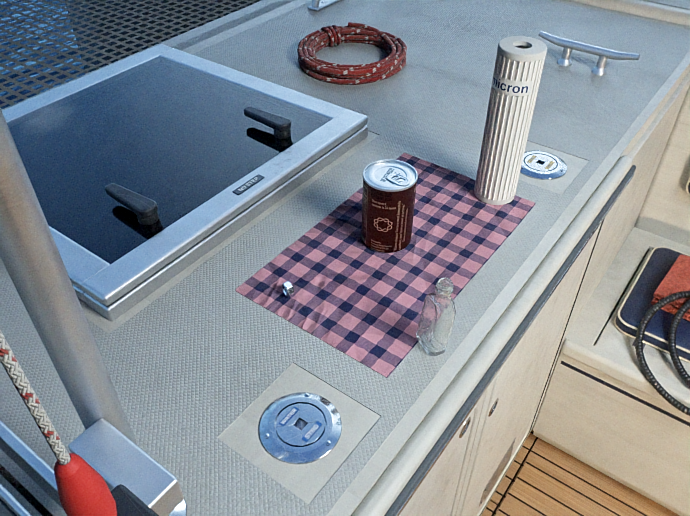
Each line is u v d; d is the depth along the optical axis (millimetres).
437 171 1066
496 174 955
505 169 947
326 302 830
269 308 822
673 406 1308
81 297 828
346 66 1319
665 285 1463
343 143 1100
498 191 974
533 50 835
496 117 900
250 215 961
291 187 1021
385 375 738
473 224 954
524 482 1646
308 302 830
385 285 854
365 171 866
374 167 871
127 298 814
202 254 904
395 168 870
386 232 876
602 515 1577
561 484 1641
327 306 824
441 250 908
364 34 1468
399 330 792
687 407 1294
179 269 875
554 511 1585
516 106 875
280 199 1010
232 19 2067
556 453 1715
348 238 931
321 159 1062
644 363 1358
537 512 1584
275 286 854
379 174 859
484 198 990
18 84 1977
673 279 1477
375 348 770
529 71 841
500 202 986
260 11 2122
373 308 821
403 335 785
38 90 1944
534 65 838
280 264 888
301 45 1401
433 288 849
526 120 897
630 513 1585
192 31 1991
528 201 999
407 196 844
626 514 1578
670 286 1459
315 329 793
